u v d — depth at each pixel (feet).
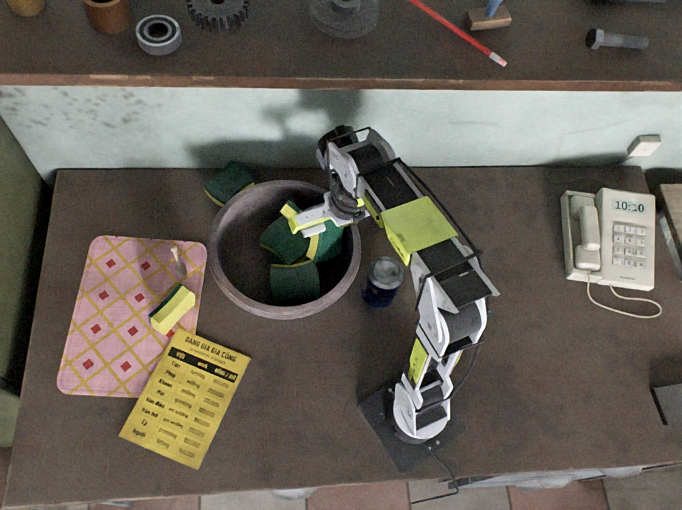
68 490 3.148
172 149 3.898
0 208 3.431
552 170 4.373
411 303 3.802
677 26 2.662
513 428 3.514
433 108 3.699
